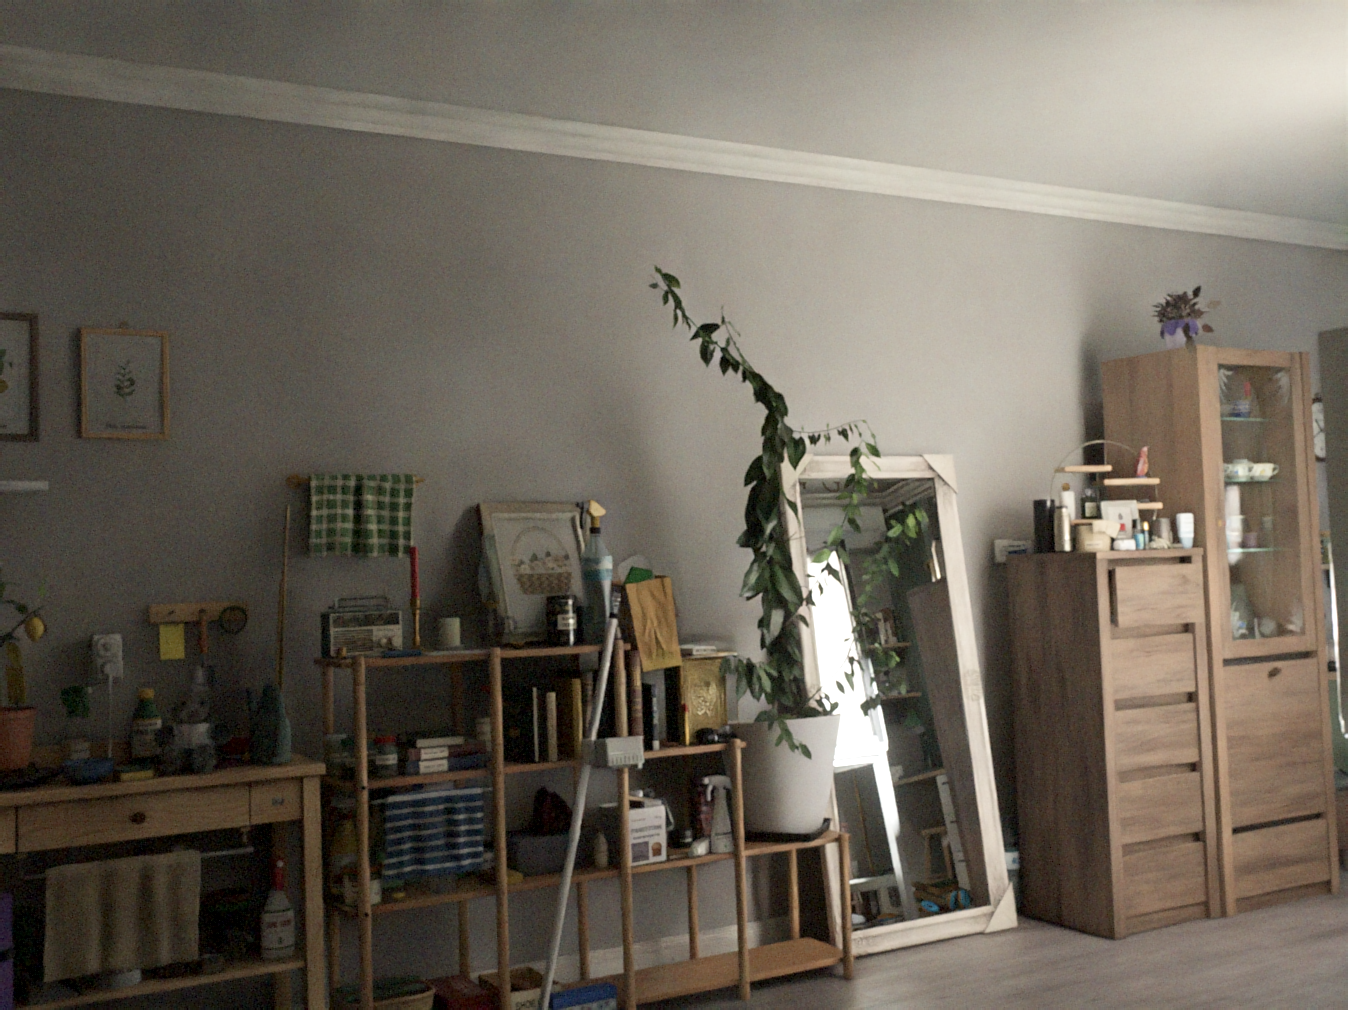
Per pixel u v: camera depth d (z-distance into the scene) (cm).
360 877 362.8
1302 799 511.8
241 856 388.2
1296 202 580.1
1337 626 362.6
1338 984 411.4
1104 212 559.6
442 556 421.4
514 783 428.2
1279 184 550.1
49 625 368.3
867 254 505.4
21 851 326.0
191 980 341.9
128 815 337.6
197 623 386.2
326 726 388.8
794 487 479.1
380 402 415.0
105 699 373.8
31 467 368.4
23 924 346.5
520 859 395.0
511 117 431.7
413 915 410.6
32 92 374.0
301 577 400.7
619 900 442.8
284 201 404.8
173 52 372.9
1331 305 629.6
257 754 358.0
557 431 442.1
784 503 475.6
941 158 497.7
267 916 357.3
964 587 504.4
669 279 397.6
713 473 468.8
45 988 327.4
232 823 349.1
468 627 424.0
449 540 422.8
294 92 400.3
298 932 394.4
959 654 499.3
